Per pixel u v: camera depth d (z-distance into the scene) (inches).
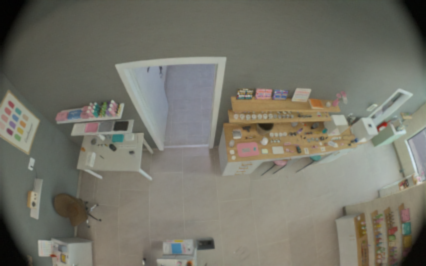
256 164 95.54
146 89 81.71
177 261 62.83
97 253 78.67
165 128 131.46
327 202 108.98
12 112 41.61
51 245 51.81
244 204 107.90
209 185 113.28
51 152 74.14
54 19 28.00
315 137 94.87
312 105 76.44
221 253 90.25
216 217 102.52
